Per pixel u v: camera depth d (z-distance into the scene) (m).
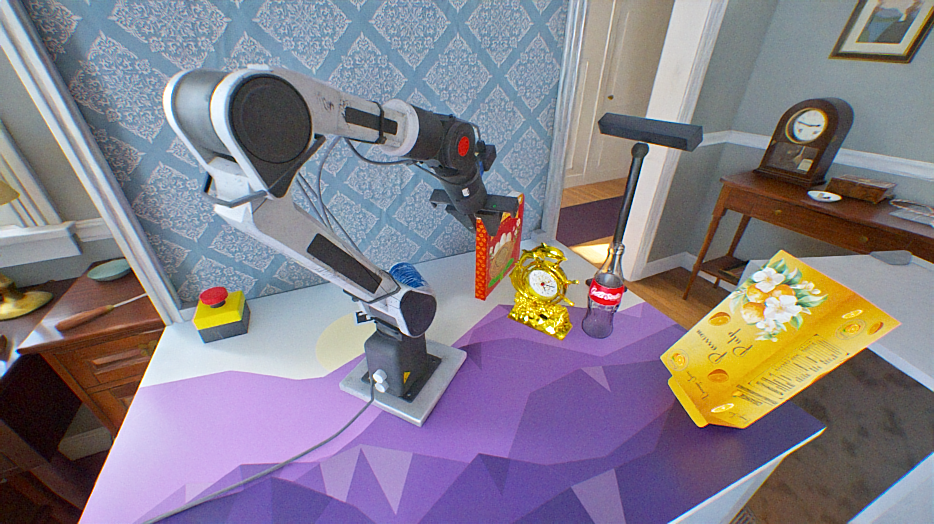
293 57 0.559
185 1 0.484
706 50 1.682
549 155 0.834
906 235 1.270
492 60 0.679
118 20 0.468
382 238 0.770
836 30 1.587
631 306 0.687
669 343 0.599
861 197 1.500
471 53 0.658
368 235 0.754
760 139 1.924
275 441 0.457
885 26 1.450
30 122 0.906
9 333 0.864
